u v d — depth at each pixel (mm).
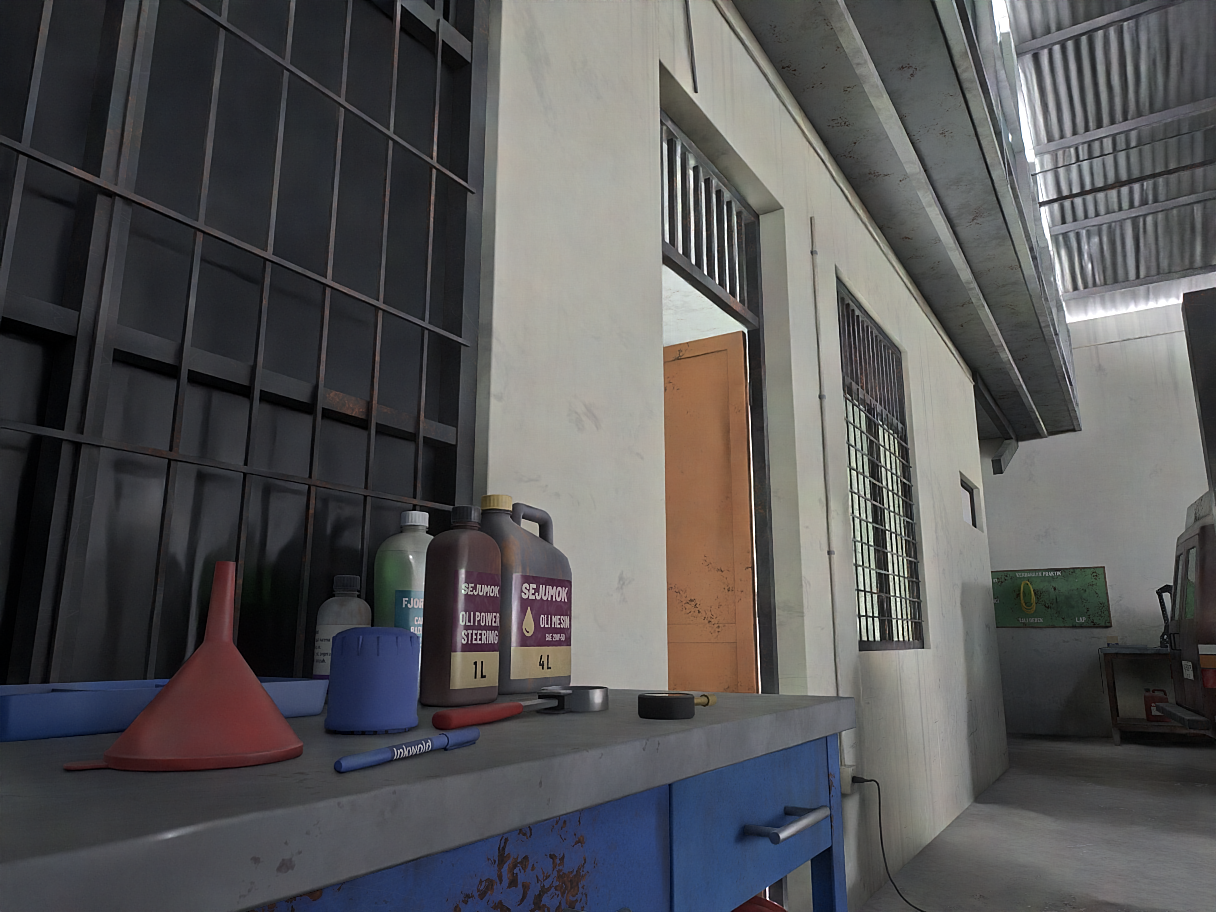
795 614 2788
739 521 2872
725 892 770
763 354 3004
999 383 7091
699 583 2921
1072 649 8290
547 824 561
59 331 932
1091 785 5379
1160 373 8303
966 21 3258
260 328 1139
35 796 401
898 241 4566
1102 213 7580
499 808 493
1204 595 5176
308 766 496
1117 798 4935
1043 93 6586
